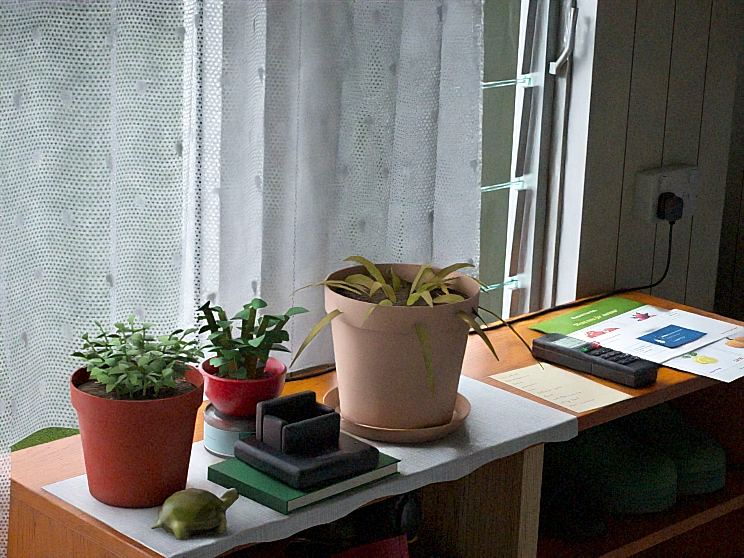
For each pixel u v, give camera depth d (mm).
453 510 2029
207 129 1830
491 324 2294
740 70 3294
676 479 2191
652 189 2449
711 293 2671
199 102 1975
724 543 2404
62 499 1690
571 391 2049
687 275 2615
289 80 1969
